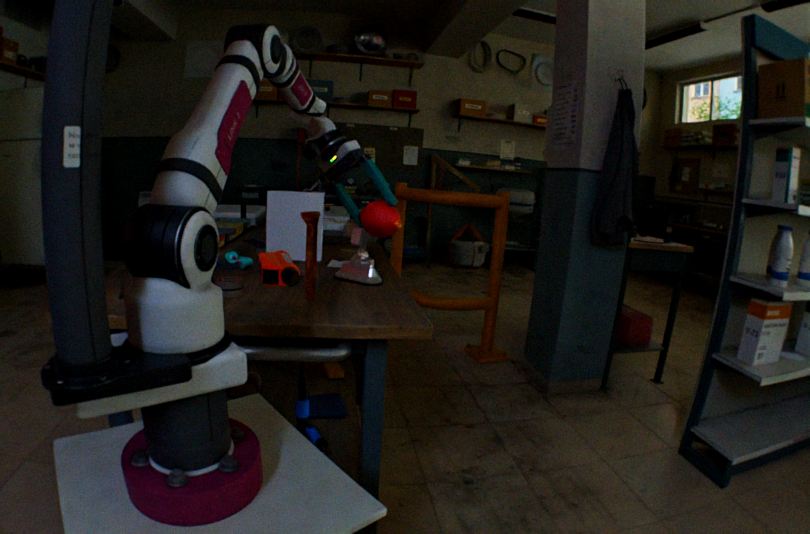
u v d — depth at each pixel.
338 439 1.302
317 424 1.375
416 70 5.630
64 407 1.661
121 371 0.334
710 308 4.383
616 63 1.986
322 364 1.841
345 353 0.724
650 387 2.409
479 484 1.546
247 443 0.488
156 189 0.397
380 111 5.667
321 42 5.176
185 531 0.381
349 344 0.750
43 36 3.849
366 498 0.476
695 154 5.673
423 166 5.919
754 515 1.240
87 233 0.302
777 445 1.453
